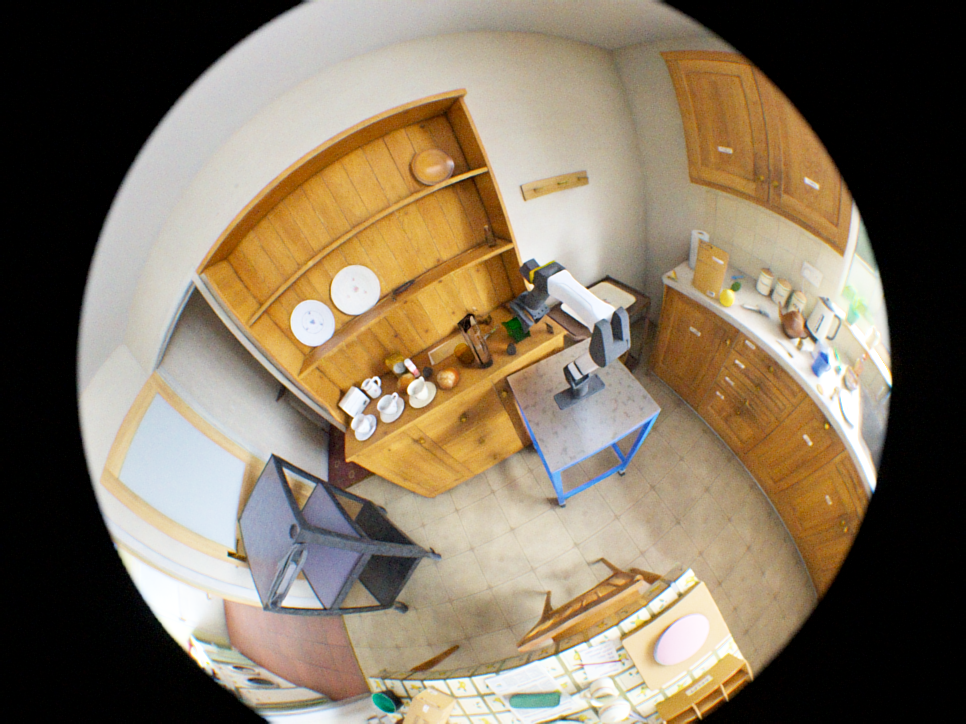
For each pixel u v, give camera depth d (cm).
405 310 108.4
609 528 106.0
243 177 36.5
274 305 76.0
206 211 32.7
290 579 44.2
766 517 49.9
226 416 110.0
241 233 46.1
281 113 26.8
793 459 37.1
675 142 62.1
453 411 103.7
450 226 92.0
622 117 71.2
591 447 68.6
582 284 147.0
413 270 98.2
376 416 105.5
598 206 112.6
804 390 31.3
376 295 95.1
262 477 81.2
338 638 79.9
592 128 76.3
